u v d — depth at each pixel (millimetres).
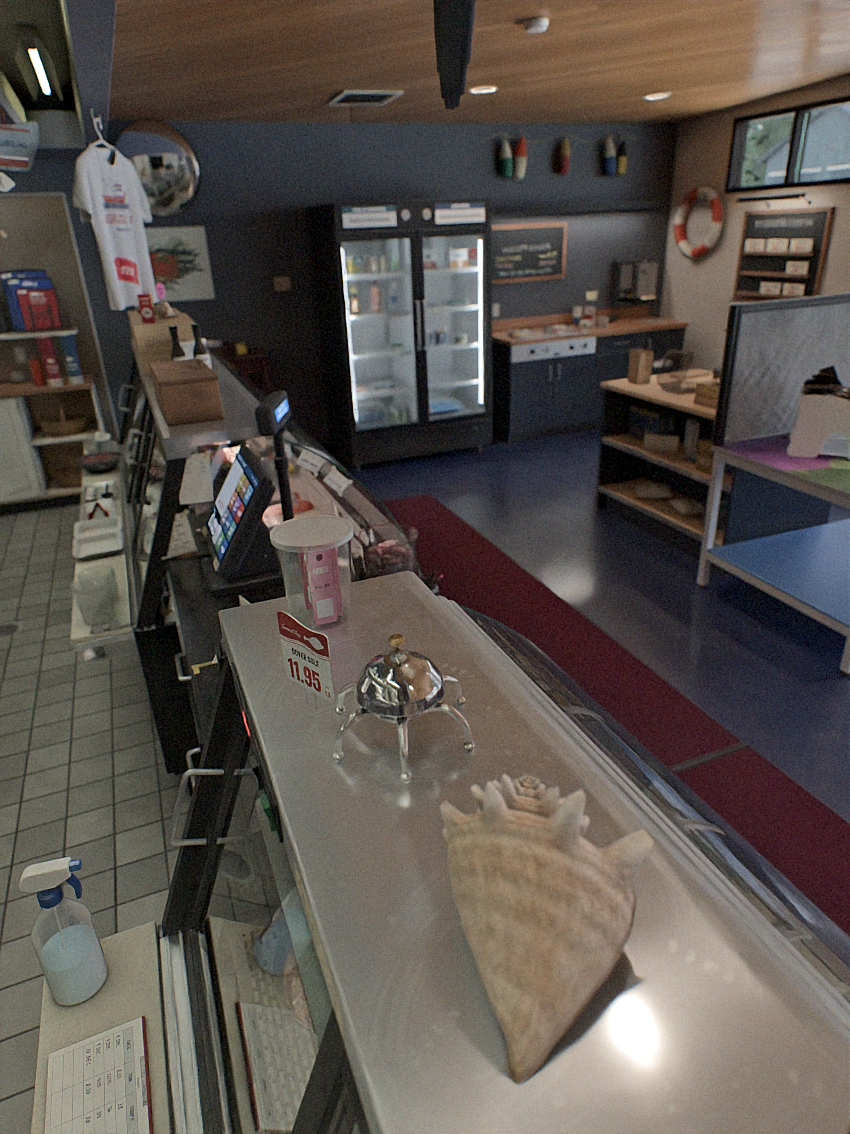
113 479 3705
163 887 2255
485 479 5708
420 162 5933
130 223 3392
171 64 3791
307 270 5915
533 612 3722
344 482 2385
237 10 3055
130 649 2440
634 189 6730
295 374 6191
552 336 6304
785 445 3550
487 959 524
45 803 2614
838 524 4020
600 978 534
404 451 6053
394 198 5961
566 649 3388
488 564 4268
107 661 3473
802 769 2613
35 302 5200
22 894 2256
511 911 523
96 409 5314
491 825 556
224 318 5814
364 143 5724
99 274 5381
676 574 4062
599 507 5052
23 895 2253
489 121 5956
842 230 5391
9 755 2868
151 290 3534
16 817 2558
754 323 3421
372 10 3149
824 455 3381
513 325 6763
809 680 3101
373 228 5289
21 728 3023
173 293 5578
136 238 3428
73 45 2091
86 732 2979
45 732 2991
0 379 5393
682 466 4213
